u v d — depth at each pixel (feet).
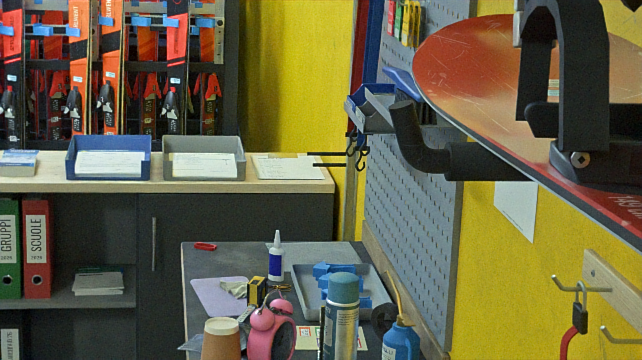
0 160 11.445
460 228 6.968
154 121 17.818
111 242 12.668
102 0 15.790
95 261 12.700
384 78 9.095
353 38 10.265
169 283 11.532
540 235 5.512
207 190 11.335
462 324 6.916
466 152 2.883
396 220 8.611
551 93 3.506
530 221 5.645
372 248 9.518
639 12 4.387
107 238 12.650
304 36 14.511
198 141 12.413
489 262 6.359
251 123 22.759
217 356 7.052
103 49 15.931
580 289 4.515
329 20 12.384
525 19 2.617
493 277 6.281
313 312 8.147
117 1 15.681
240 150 12.107
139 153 12.149
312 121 13.717
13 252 11.455
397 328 7.353
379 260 9.215
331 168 12.191
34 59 16.135
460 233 6.972
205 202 11.364
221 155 12.316
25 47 16.362
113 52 15.863
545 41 2.693
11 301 11.511
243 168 11.407
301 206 11.512
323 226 11.599
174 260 11.476
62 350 12.916
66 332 12.867
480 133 2.921
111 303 11.606
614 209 2.207
